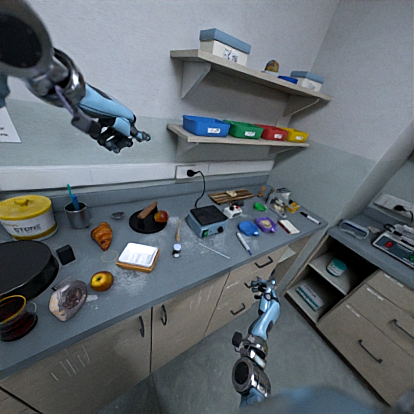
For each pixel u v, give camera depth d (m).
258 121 1.132
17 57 0.170
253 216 1.063
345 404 0.078
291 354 1.310
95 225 0.767
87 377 0.635
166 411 0.982
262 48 0.886
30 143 0.641
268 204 1.190
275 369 1.219
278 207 1.141
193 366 1.148
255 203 1.159
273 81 0.756
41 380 0.504
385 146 0.905
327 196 1.158
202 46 0.648
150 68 0.697
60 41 0.555
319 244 1.296
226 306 1.055
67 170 0.716
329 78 1.049
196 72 0.679
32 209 0.611
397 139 0.885
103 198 0.865
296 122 1.242
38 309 0.484
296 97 1.117
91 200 0.841
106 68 0.634
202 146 1.019
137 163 0.870
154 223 0.837
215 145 1.062
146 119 0.789
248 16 0.779
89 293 0.537
